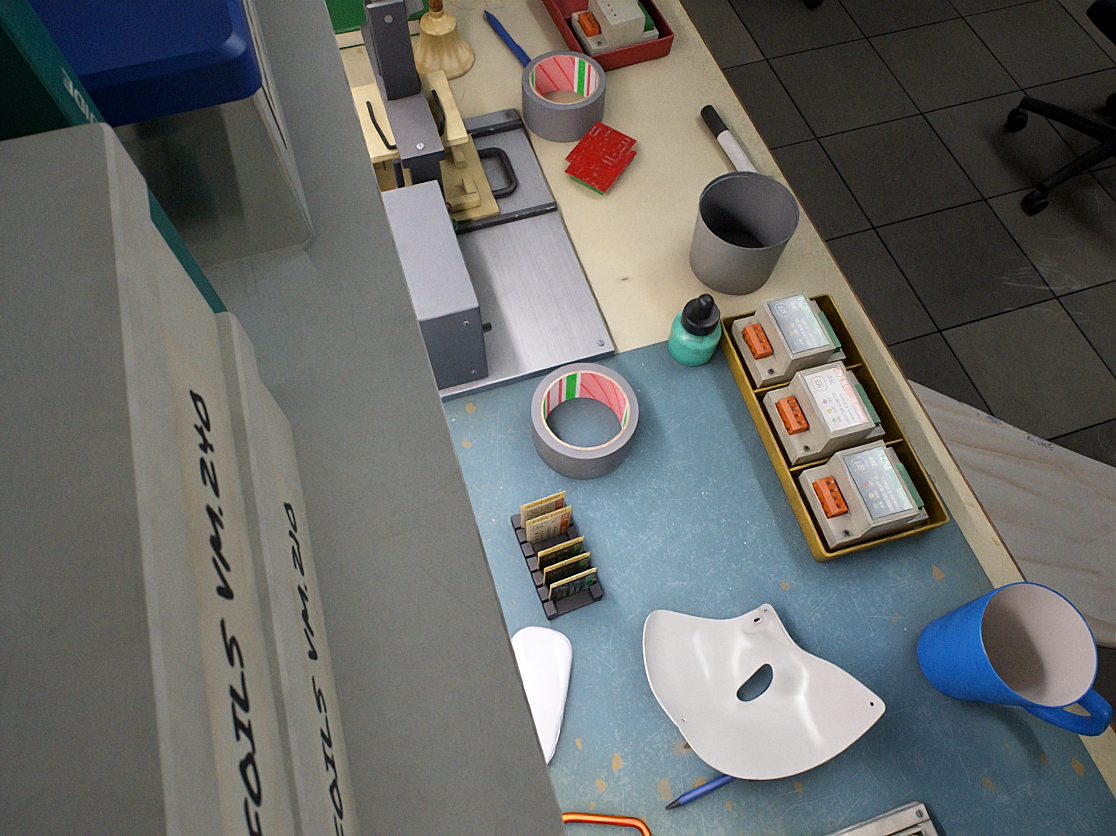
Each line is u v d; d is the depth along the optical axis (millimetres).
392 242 332
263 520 204
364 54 991
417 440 290
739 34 2362
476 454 744
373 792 238
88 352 144
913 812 598
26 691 117
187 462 168
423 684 252
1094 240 2028
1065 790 622
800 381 716
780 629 660
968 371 1844
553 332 793
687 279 842
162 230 242
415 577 267
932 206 2070
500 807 236
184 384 181
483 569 269
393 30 668
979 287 1954
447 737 245
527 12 1033
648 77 981
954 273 1972
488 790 238
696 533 712
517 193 874
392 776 240
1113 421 1791
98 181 162
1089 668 565
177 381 177
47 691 117
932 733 639
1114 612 1581
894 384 788
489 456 743
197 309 213
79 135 168
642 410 768
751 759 588
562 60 929
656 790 617
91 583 125
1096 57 2343
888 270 1973
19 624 122
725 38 2353
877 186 2099
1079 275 1976
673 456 746
